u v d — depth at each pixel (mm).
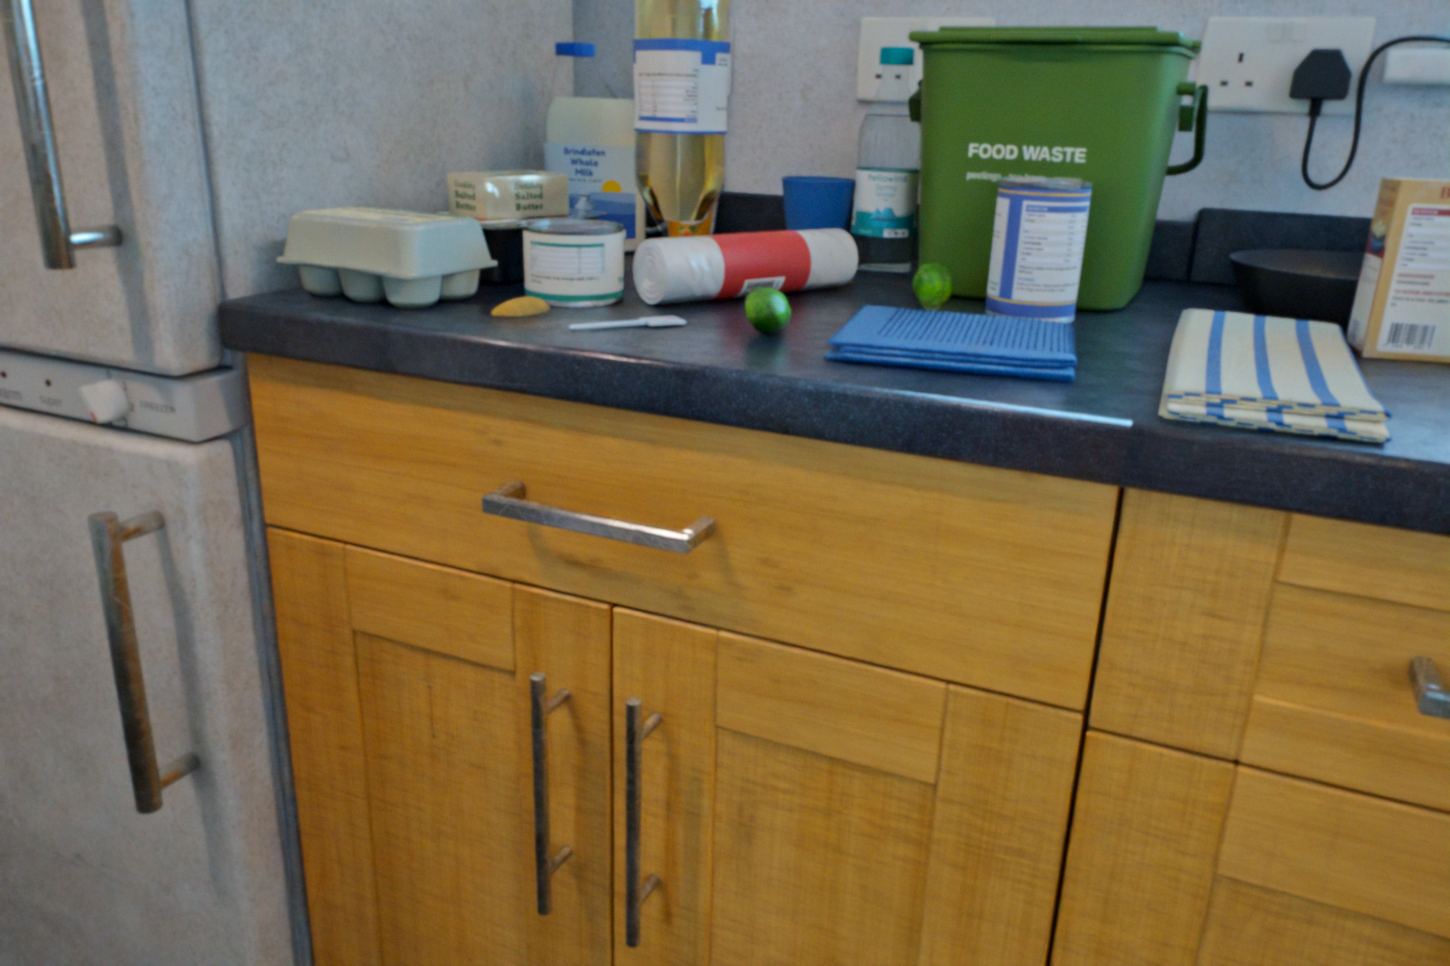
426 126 1127
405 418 880
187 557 961
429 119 1129
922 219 1017
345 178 1037
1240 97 1092
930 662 752
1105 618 695
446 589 915
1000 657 730
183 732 1036
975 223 987
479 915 1022
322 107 998
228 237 927
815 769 821
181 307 896
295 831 1120
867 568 751
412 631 945
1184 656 680
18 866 1229
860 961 856
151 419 946
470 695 945
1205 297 1064
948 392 688
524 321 860
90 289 913
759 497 769
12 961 1297
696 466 783
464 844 1002
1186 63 980
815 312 932
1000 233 909
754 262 959
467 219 917
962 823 778
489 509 817
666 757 871
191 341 910
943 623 740
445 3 1124
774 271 974
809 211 1110
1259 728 674
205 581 967
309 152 992
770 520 771
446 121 1154
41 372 988
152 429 950
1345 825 669
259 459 961
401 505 909
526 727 923
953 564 724
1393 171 1067
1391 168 1067
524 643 897
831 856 838
